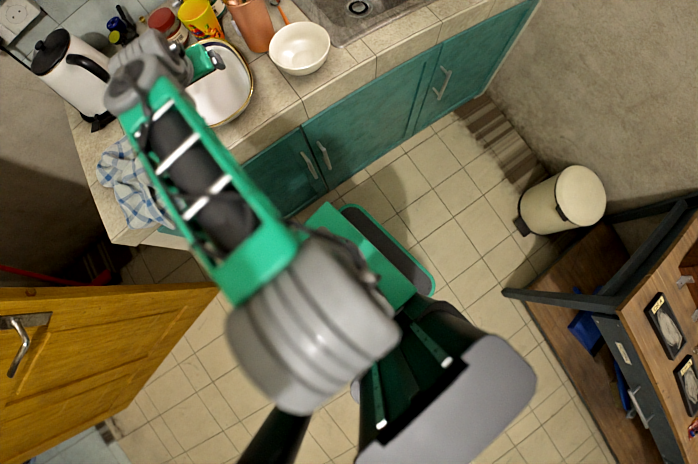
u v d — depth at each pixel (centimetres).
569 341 125.1
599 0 76.1
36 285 137.7
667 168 89.2
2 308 42.3
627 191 113.5
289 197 124.0
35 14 49.6
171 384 146.7
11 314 45.1
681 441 61.4
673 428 63.3
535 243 153.7
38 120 76.7
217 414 144.5
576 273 129.1
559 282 128.8
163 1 75.7
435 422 27.8
